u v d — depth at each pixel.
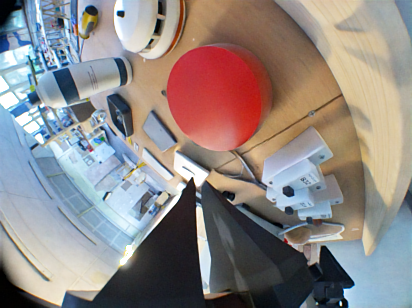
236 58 0.054
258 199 0.243
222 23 0.074
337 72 0.058
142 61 0.125
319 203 0.113
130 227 4.828
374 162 0.063
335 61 0.051
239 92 0.067
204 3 0.063
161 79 0.137
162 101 0.163
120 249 3.462
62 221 1.137
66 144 3.703
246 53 0.063
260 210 0.279
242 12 0.063
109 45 0.117
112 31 0.097
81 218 2.834
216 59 0.058
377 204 0.072
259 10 0.058
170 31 0.077
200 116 0.090
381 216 0.062
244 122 0.079
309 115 0.099
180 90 0.081
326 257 0.103
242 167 0.191
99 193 4.439
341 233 0.224
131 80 0.157
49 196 1.169
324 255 0.108
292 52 0.072
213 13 0.069
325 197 0.112
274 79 0.093
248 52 0.066
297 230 0.262
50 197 1.186
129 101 0.198
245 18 0.066
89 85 0.089
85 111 1.386
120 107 0.193
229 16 0.068
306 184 0.083
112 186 5.155
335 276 0.070
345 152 0.102
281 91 0.097
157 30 0.073
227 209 0.056
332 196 0.106
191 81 0.073
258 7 0.056
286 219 0.265
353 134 0.086
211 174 0.247
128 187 5.043
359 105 0.055
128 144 0.371
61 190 2.593
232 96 0.070
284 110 0.108
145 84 0.152
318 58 0.065
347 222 0.180
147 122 0.205
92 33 0.102
